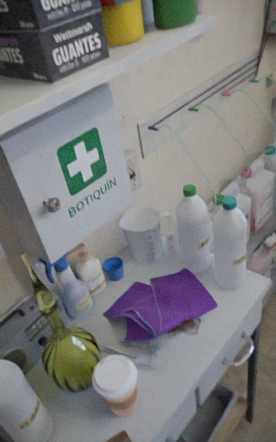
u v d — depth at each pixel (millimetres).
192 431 1398
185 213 1045
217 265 986
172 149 1258
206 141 1402
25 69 558
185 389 820
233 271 1065
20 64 559
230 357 986
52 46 514
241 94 1484
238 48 1360
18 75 580
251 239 1589
